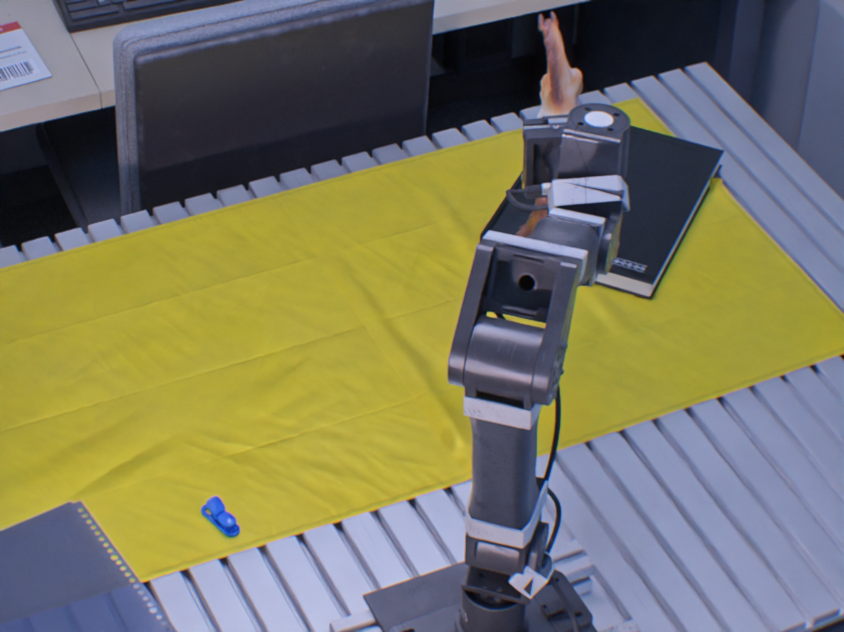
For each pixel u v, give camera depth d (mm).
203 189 2750
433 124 3933
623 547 2140
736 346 2367
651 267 2437
